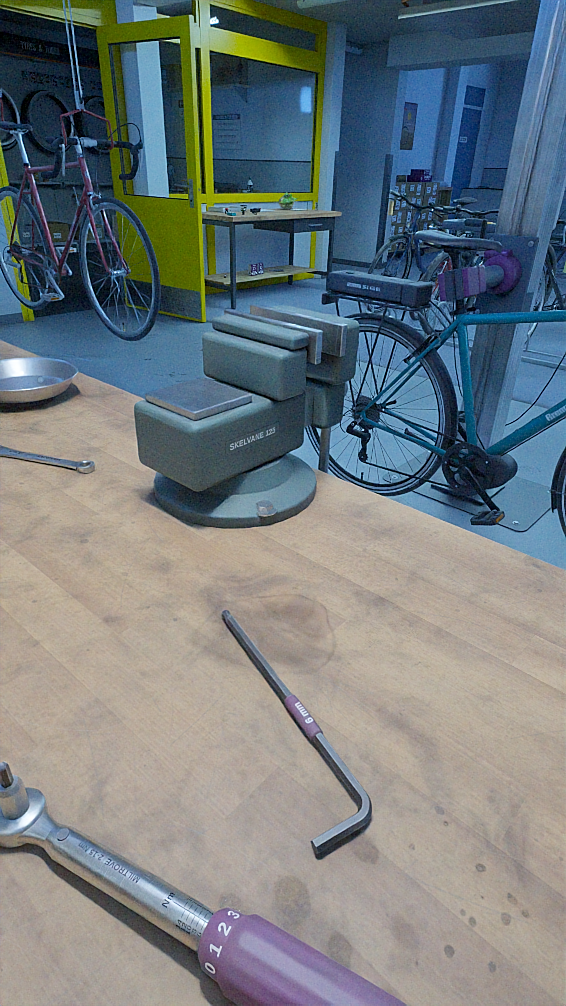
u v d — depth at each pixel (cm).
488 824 30.7
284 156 718.2
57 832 28.2
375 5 560.2
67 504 57.9
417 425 209.0
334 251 865.3
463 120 1011.7
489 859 29.2
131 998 24.1
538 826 30.7
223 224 541.6
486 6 461.9
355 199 814.3
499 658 41.1
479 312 218.7
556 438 309.7
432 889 27.9
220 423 50.8
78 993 24.2
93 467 64.0
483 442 238.5
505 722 36.3
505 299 211.0
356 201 814.3
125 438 72.2
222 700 37.1
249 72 710.9
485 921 26.8
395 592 47.2
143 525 54.9
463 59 645.2
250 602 45.6
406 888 27.9
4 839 28.5
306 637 42.3
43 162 837.0
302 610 44.9
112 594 46.0
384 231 807.2
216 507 55.0
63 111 831.8
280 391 53.8
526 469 276.1
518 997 24.5
